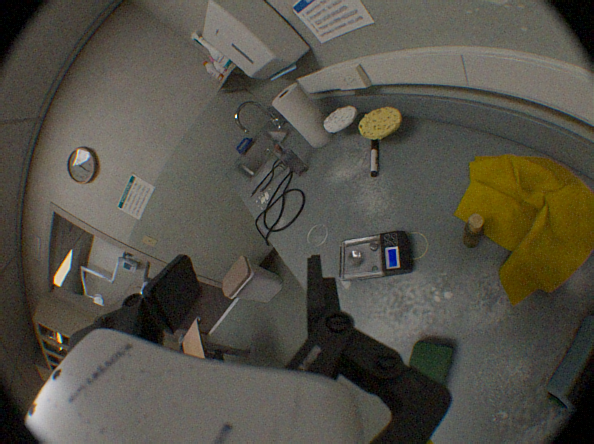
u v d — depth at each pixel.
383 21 0.239
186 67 0.870
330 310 0.073
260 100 1.203
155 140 1.005
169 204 1.247
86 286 2.702
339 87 0.548
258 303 1.820
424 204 0.341
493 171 0.241
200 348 0.872
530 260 0.140
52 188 0.651
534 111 0.136
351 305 0.356
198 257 1.556
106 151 0.839
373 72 0.386
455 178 0.310
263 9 0.331
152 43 0.661
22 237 0.517
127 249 1.178
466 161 0.301
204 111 1.083
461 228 0.271
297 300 1.539
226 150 1.288
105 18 0.341
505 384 0.104
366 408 0.784
